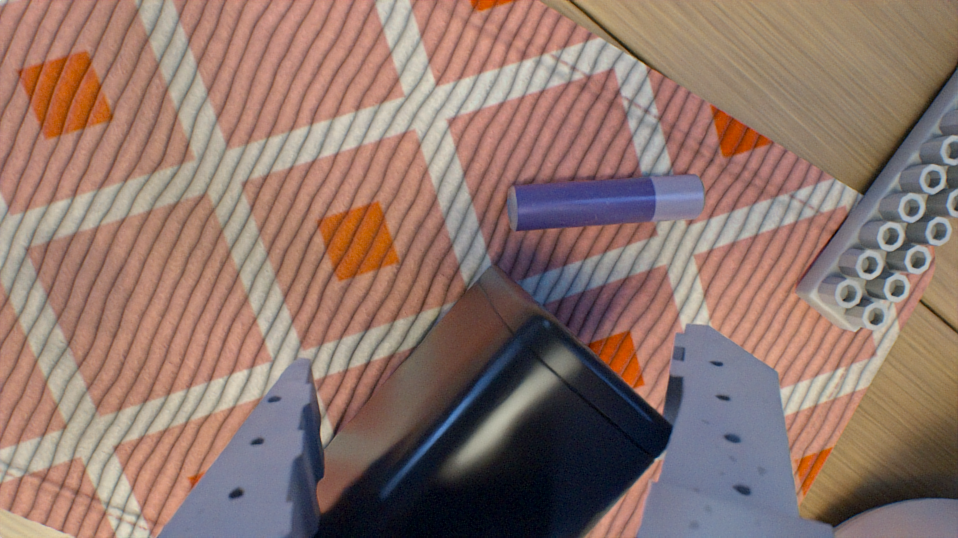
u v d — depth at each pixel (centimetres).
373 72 13.4
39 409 13.6
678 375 9.8
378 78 13.4
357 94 13.4
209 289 13.7
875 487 16.5
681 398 9.6
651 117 14.2
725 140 14.5
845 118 15.0
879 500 16.5
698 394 9.3
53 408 13.7
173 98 13.1
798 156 15.0
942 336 16.1
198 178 13.3
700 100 14.3
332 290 14.0
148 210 13.3
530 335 8.5
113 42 12.8
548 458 8.5
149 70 12.9
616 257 14.6
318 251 13.8
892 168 14.6
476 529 8.6
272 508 7.5
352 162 13.6
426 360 11.5
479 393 8.5
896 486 16.5
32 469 13.8
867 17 14.7
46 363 13.5
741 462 7.9
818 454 15.9
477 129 13.8
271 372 14.1
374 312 14.1
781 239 15.0
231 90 13.2
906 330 15.9
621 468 8.7
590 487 8.7
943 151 13.7
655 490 6.2
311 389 9.8
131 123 13.0
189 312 13.7
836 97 14.9
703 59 14.4
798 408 15.6
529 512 8.6
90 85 12.8
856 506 16.5
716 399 9.2
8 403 13.5
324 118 13.4
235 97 13.2
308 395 9.6
